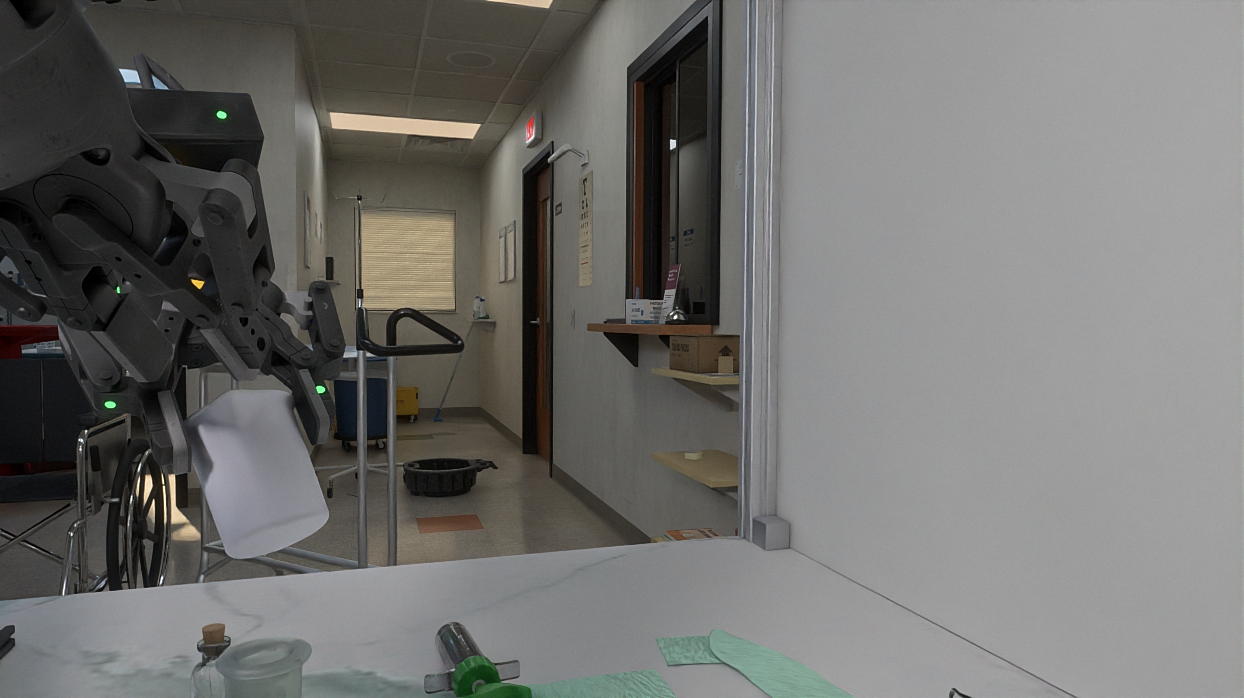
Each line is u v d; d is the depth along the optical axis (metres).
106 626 0.779
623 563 0.991
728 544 1.078
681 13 2.981
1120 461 0.603
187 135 0.397
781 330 1.081
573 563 0.990
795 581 0.926
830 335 0.969
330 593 0.877
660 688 0.649
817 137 0.994
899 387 0.847
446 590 0.888
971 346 0.748
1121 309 0.601
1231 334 0.526
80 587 2.222
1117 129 0.603
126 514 2.436
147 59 0.430
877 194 0.880
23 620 0.793
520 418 6.190
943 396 0.784
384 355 2.059
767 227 1.085
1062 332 0.651
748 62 1.084
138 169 0.265
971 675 0.681
